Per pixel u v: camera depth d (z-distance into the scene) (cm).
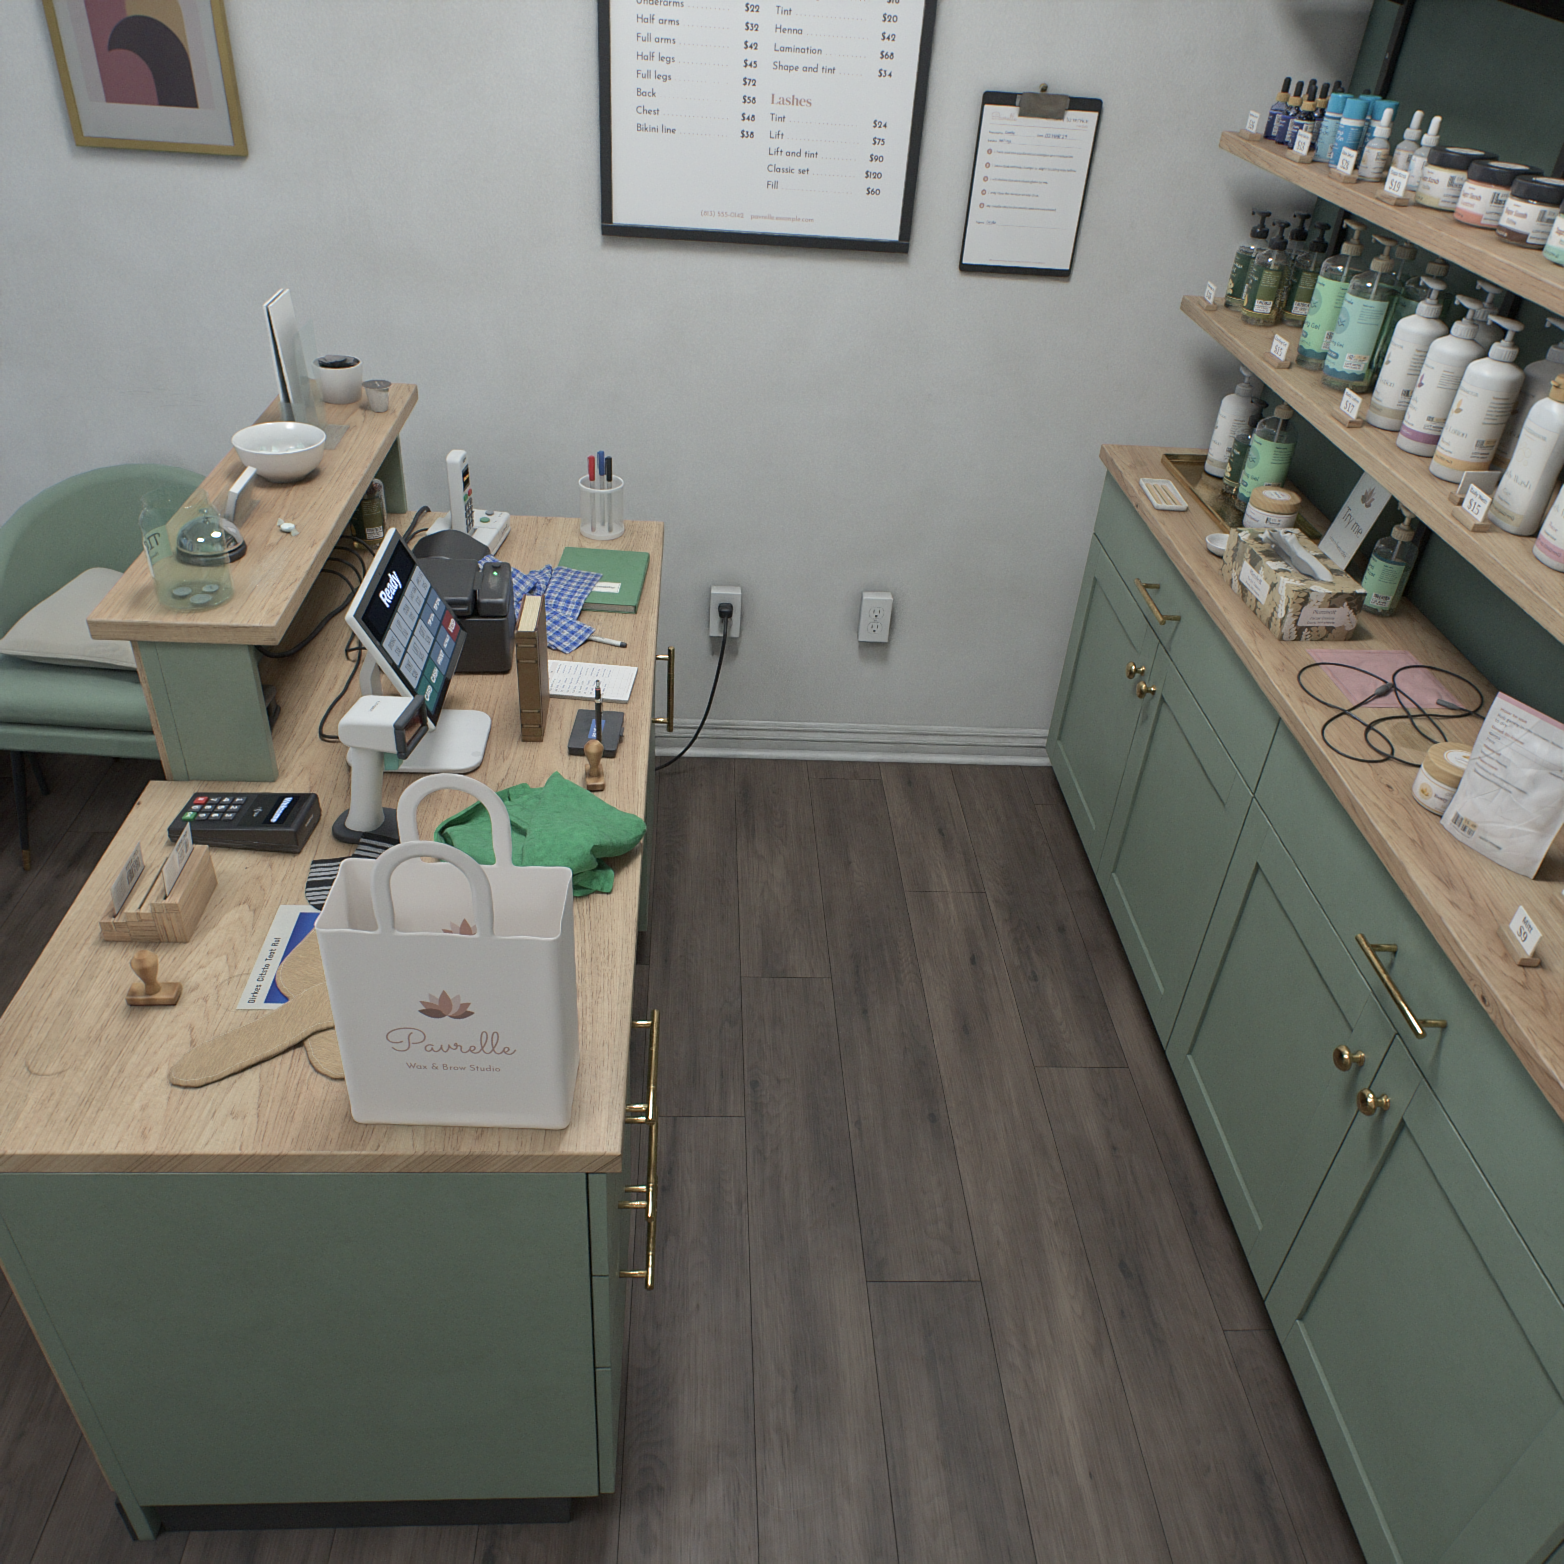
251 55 224.5
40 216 237.8
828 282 252.1
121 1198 120.8
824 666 303.5
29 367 253.7
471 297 250.3
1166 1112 229.1
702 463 272.6
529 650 169.0
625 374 260.6
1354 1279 164.5
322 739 174.5
